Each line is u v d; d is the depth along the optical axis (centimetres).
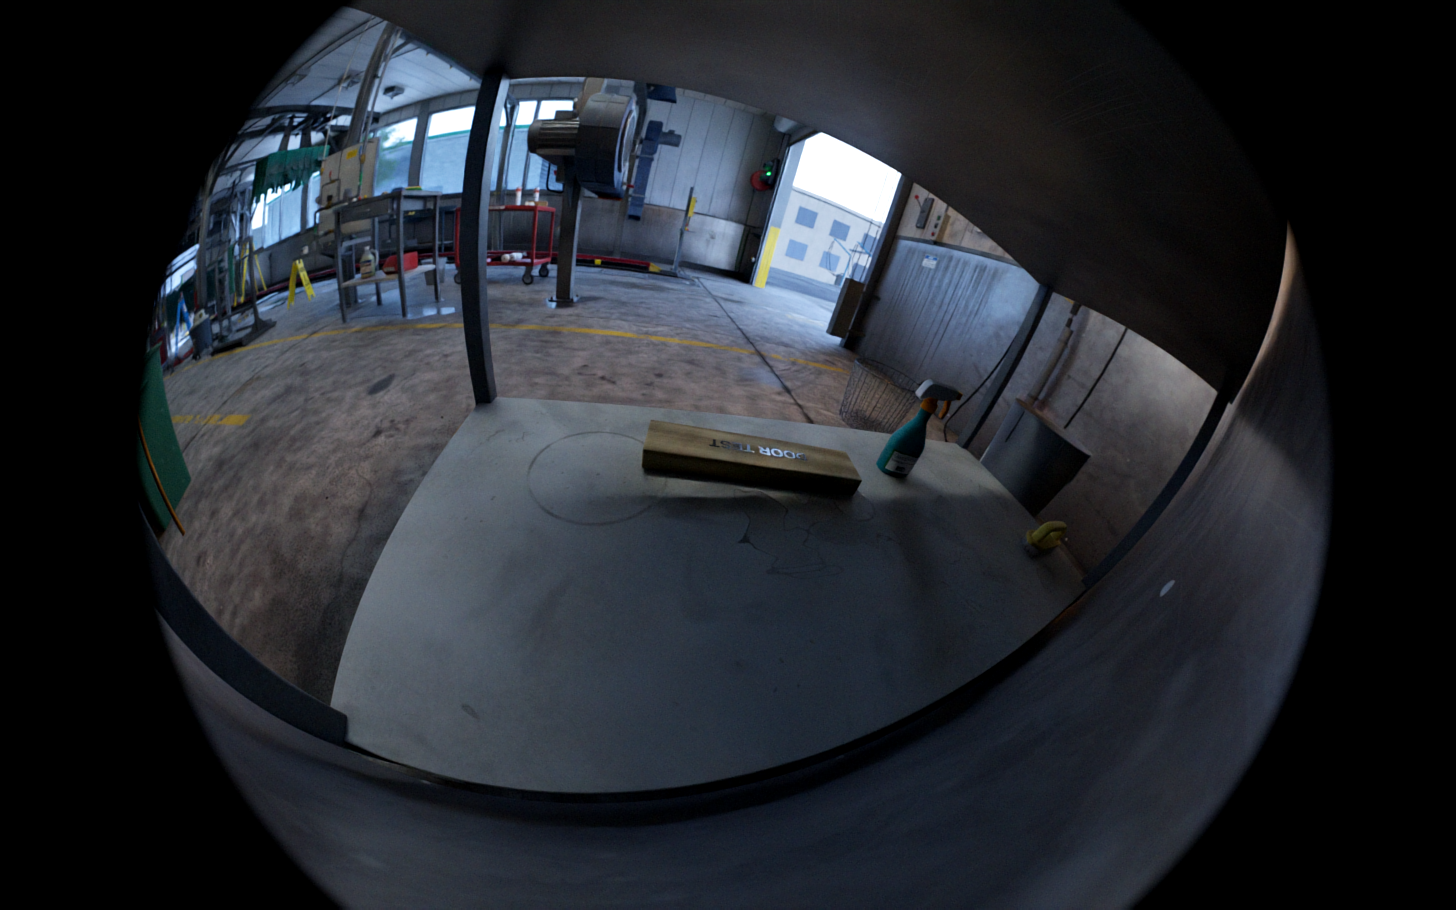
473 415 48.1
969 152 25.7
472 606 25.2
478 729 16.8
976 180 32.3
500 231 410.5
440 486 34.7
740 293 442.0
